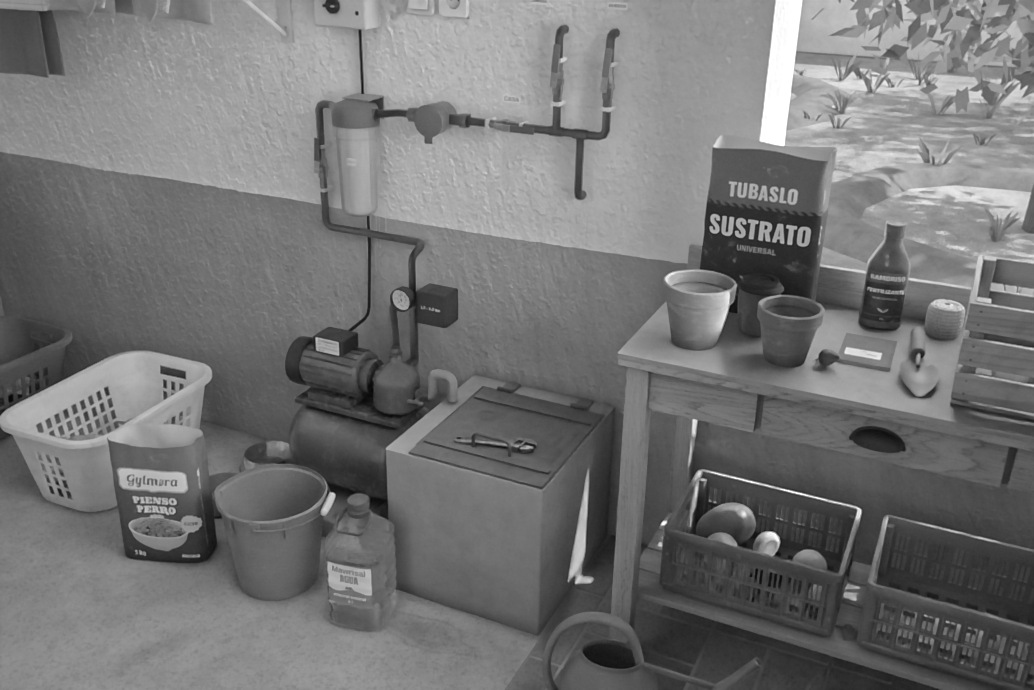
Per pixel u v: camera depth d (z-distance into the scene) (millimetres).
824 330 2222
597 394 2767
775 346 2026
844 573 2217
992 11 4865
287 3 2744
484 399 2741
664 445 2732
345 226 2885
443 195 2753
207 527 2741
